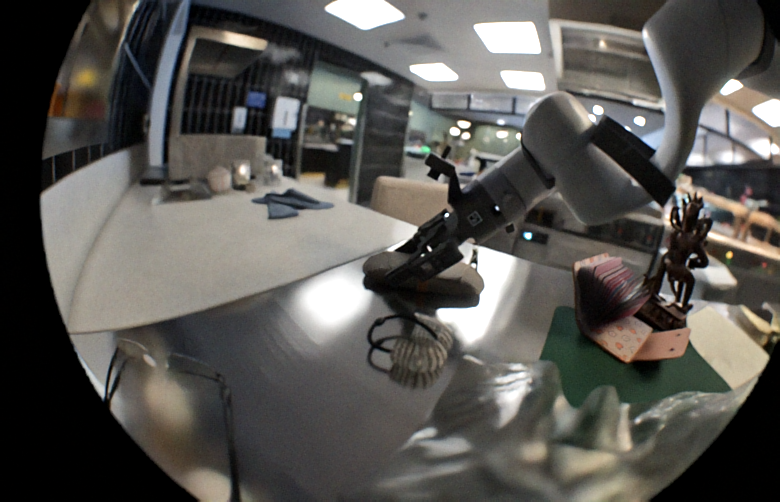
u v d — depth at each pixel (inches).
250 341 5.67
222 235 12.30
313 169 236.90
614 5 29.76
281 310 7.87
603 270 8.90
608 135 6.04
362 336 7.70
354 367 6.11
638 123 203.00
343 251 14.61
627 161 5.65
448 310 10.17
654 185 4.94
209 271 8.34
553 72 96.02
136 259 5.67
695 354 3.75
